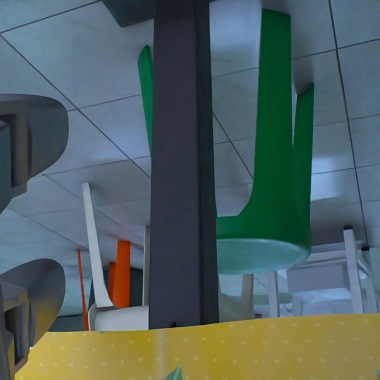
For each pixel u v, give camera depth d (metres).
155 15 0.710
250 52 1.141
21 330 0.158
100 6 1.018
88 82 1.260
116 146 1.573
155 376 0.207
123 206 2.047
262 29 1.002
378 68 1.186
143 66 1.132
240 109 1.361
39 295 0.162
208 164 0.635
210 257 0.590
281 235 0.926
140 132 1.487
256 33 1.083
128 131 1.483
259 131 0.956
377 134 1.470
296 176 1.196
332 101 1.317
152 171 0.625
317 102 1.323
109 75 1.232
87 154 1.625
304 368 0.185
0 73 1.233
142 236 2.408
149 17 1.033
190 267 0.561
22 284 0.162
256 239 0.922
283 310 4.175
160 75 0.670
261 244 0.959
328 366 0.182
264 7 1.012
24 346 0.161
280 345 0.189
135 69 1.208
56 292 0.173
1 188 0.116
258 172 0.939
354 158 1.615
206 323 0.545
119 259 2.455
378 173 1.714
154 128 0.645
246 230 0.915
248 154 1.603
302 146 1.211
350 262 2.146
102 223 2.245
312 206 2.007
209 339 0.201
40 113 0.144
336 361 0.181
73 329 4.563
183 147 0.618
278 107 0.976
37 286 0.164
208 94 0.681
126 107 1.363
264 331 0.191
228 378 0.195
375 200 1.938
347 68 1.188
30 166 0.143
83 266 2.959
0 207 0.116
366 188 1.832
